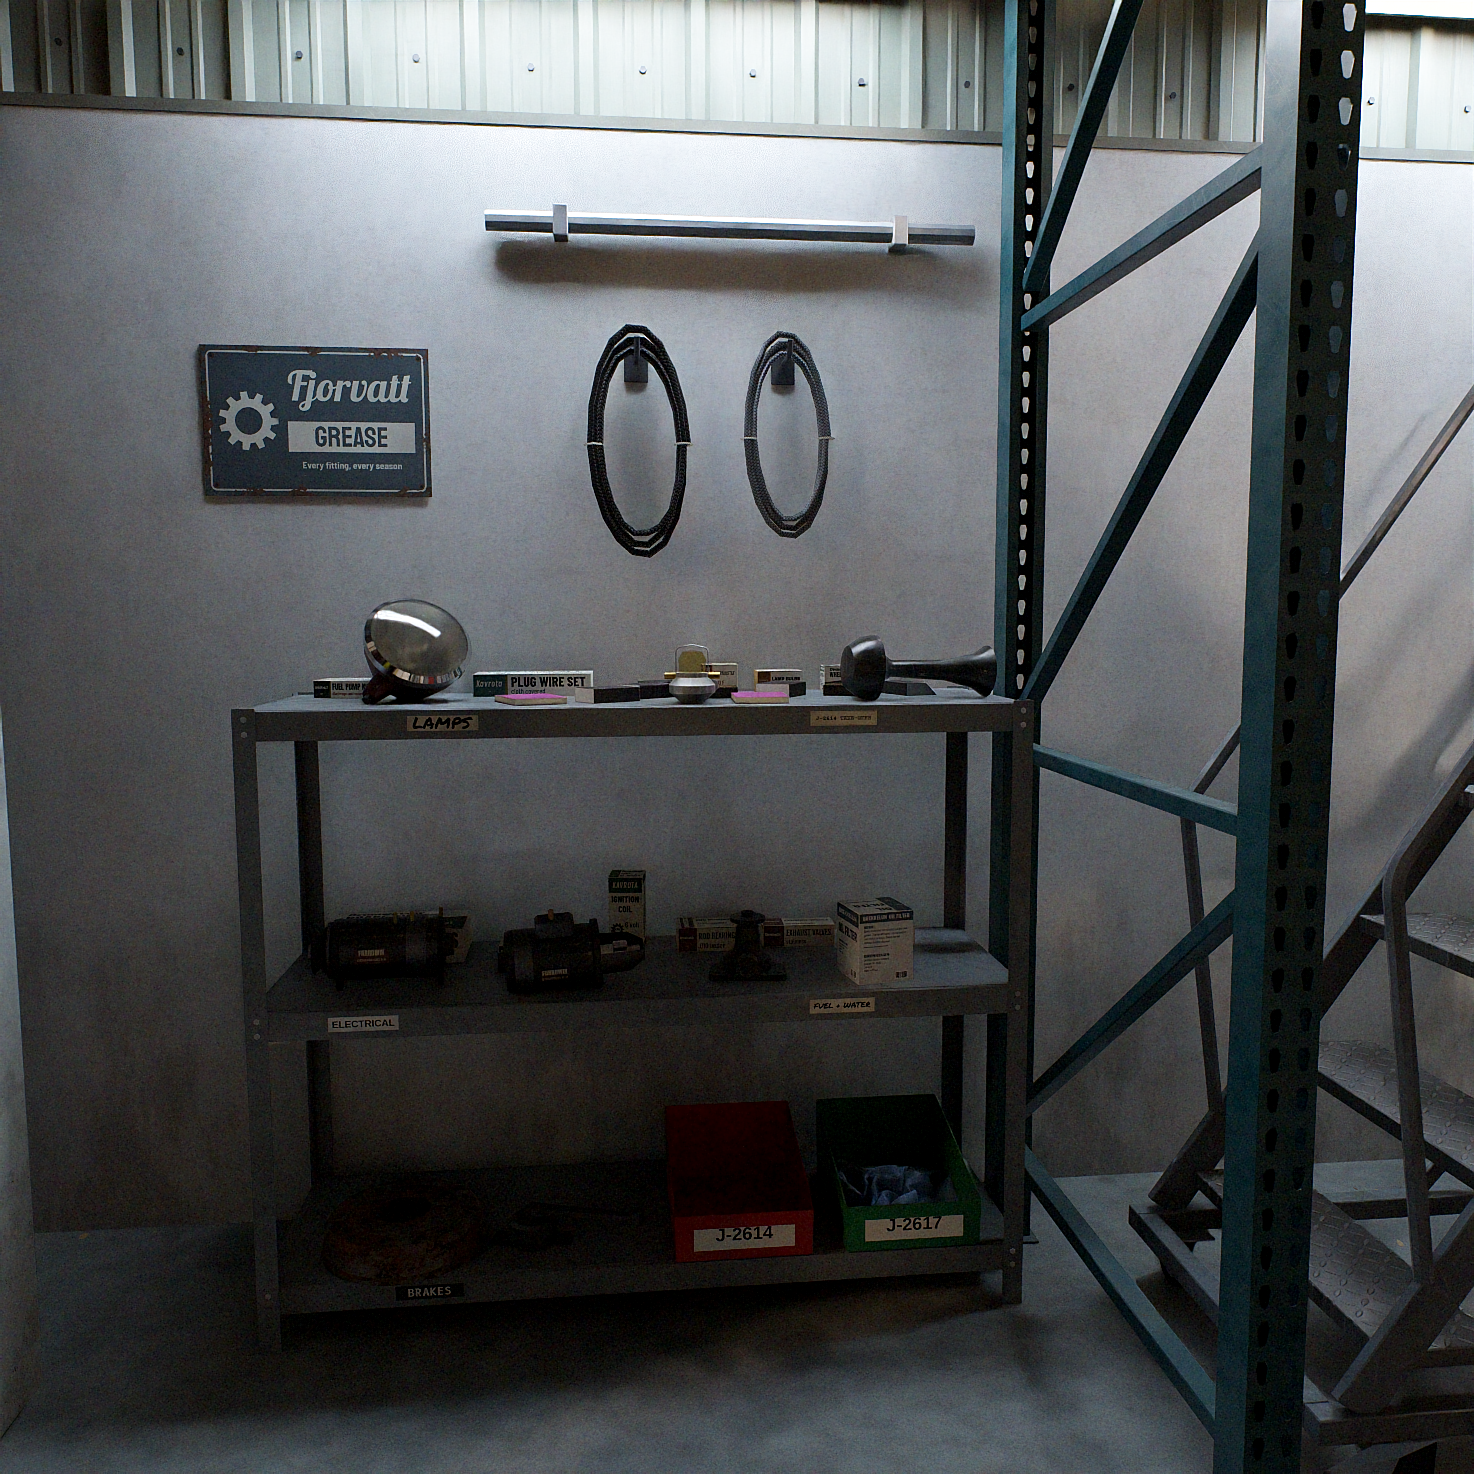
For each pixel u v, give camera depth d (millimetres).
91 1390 2061
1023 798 2217
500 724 2105
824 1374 2099
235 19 2400
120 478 2457
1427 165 2686
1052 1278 2399
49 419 2432
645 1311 2290
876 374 2600
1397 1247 2512
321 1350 2171
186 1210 2615
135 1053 2571
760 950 2317
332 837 2571
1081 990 2787
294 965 2399
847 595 2640
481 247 2488
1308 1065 1497
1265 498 1459
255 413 2469
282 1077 2609
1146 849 2771
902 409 2614
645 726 2132
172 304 2435
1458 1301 1733
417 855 2594
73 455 2443
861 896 2709
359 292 2471
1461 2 2616
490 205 2482
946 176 2576
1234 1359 1560
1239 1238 1544
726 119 2537
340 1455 1900
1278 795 1458
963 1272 2422
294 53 2435
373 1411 2005
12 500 2439
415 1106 2646
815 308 2573
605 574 2580
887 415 2611
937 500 2641
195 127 2408
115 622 2482
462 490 2531
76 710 2491
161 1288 2373
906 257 2583
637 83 2511
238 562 2497
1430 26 2660
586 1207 2445
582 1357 2149
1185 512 2704
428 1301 2191
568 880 2635
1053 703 2714
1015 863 2227
